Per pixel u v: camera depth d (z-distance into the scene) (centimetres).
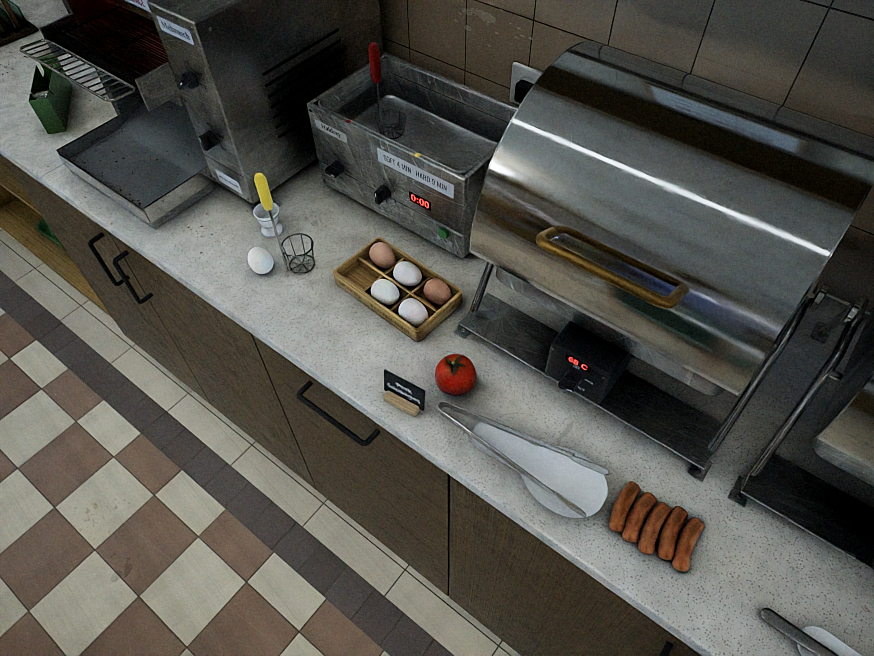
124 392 207.7
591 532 87.0
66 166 133.3
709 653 78.1
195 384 186.0
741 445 94.6
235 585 169.9
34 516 182.5
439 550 132.9
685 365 77.4
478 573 125.4
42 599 168.5
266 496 185.1
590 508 88.0
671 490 90.5
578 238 77.7
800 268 66.3
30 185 151.6
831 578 82.8
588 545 85.9
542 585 105.2
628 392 97.1
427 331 107.0
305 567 172.5
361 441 104.7
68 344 220.1
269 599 167.6
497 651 159.2
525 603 118.4
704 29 96.0
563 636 116.8
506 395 100.5
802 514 85.0
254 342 118.8
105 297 185.9
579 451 94.4
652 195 72.8
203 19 97.7
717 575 83.2
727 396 99.8
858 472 77.0
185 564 173.5
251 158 119.6
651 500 87.5
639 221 73.5
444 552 131.4
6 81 158.6
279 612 165.7
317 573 171.5
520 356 101.5
